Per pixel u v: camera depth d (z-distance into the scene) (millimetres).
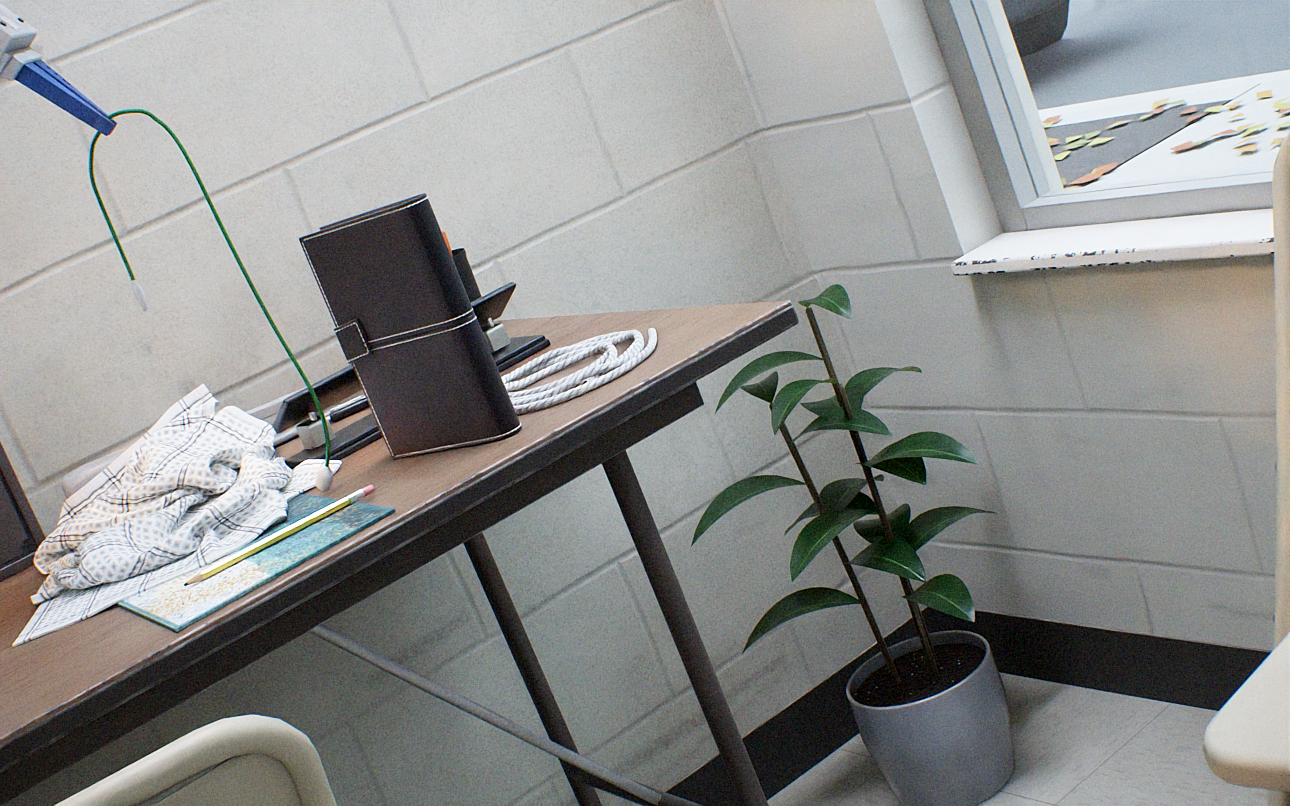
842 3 2031
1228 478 1866
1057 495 2116
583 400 1442
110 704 1184
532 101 2082
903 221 2123
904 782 2063
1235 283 1738
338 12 1943
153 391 1831
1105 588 2117
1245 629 1944
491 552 2056
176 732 1844
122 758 1810
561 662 2108
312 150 1929
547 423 1413
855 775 2249
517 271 2073
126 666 1195
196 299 1857
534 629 2088
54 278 1770
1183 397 1870
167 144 1836
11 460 1746
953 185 2052
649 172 2173
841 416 1991
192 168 1396
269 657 1904
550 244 2097
